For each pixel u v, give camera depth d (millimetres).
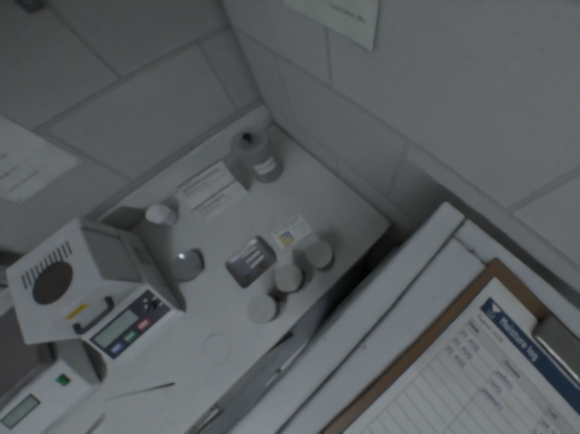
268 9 327
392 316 167
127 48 358
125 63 370
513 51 157
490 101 198
